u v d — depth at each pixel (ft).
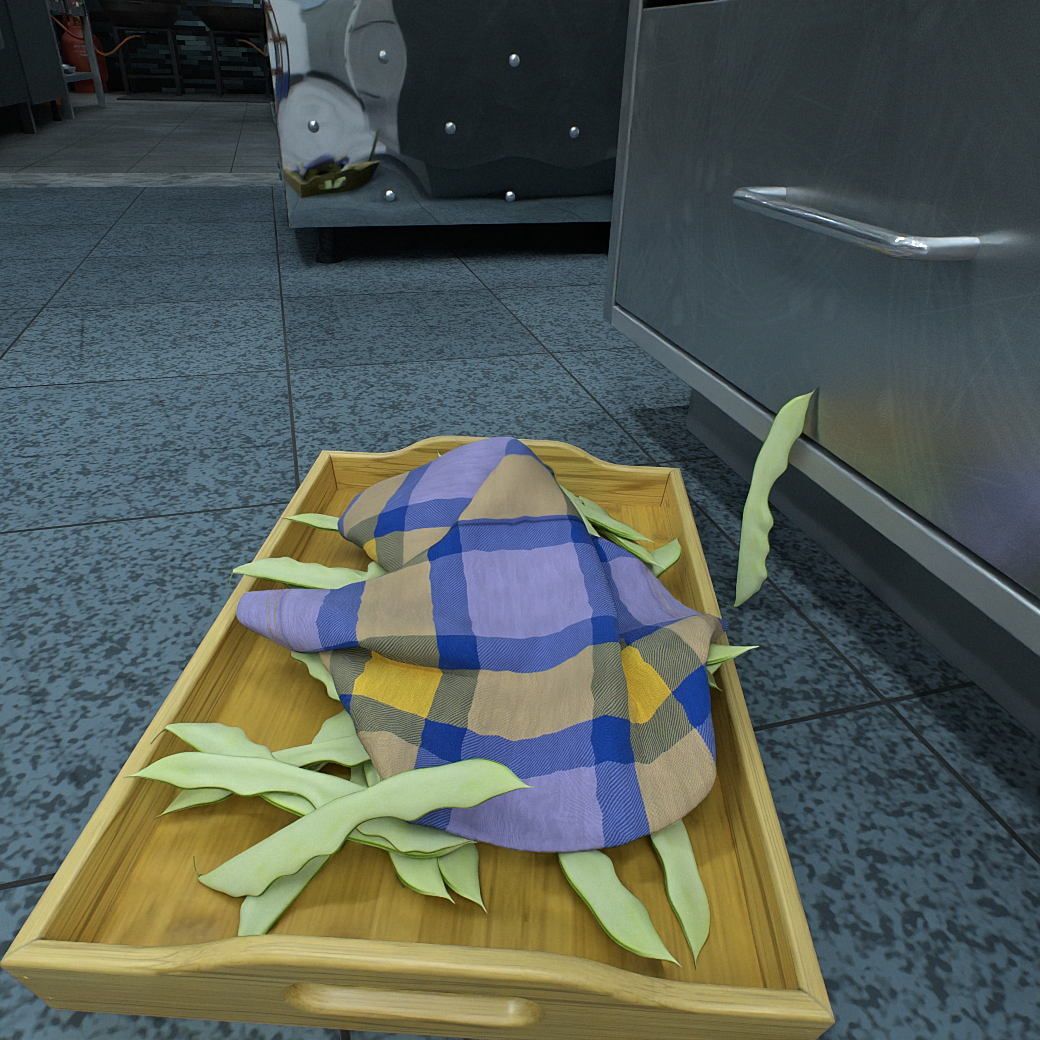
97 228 5.287
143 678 1.525
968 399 1.224
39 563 1.852
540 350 3.338
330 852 1.060
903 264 1.320
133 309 3.675
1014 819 1.299
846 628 1.732
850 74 1.388
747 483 2.325
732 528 2.094
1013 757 1.418
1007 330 1.143
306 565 1.572
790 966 0.950
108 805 1.104
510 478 1.540
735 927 1.083
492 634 1.349
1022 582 1.168
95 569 1.838
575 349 3.365
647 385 3.012
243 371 3.008
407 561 1.526
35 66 11.070
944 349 1.258
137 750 1.192
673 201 2.063
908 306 1.321
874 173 1.360
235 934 1.052
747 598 1.755
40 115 13.563
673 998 0.896
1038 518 1.130
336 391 2.859
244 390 2.839
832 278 1.497
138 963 0.914
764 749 1.416
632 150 2.263
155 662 1.566
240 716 1.397
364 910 1.087
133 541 1.948
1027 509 1.145
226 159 8.884
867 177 1.377
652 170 2.158
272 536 1.732
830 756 1.406
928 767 1.391
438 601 1.423
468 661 1.309
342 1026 0.981
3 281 4.036
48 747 1.368
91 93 20.432
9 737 1.385
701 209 1.931
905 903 1.161
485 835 1.091
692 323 2.042
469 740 1.236
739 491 2.279
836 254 1.478
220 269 4.401
